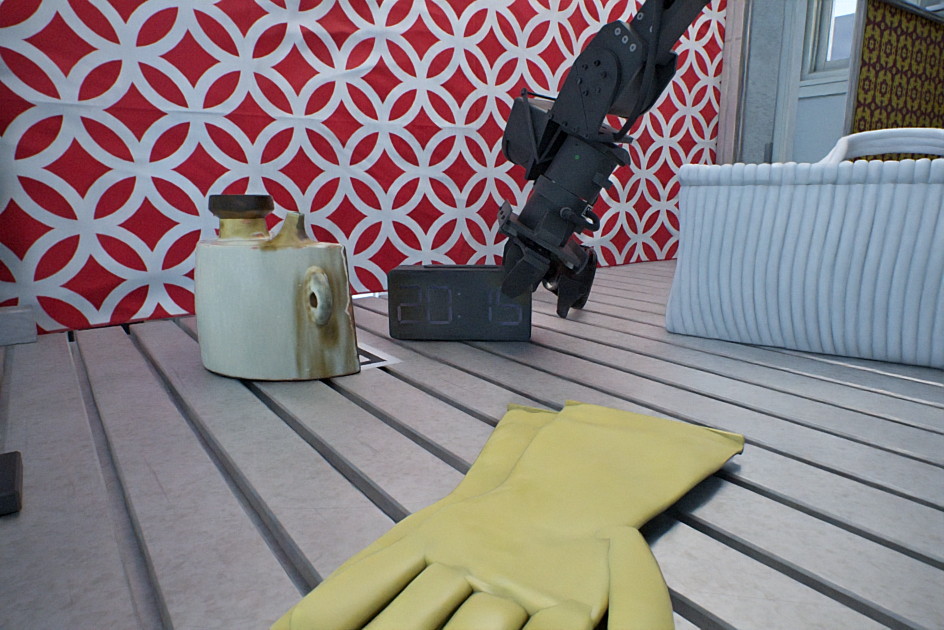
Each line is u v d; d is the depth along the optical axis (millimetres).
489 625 201
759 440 383
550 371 535
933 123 2370
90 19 670
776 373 518
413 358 574
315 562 261
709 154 1338
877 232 527
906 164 513
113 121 699
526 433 380
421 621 202
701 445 338
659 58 539
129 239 728
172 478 339
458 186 979
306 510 304
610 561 233
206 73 743
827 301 556
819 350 575
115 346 628
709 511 300
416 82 914
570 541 251
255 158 793
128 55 699
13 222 653
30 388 496
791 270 570
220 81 753
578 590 220
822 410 432
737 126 1311
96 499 316
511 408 429
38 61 644
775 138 2100
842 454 362
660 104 1234
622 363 552
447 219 979
